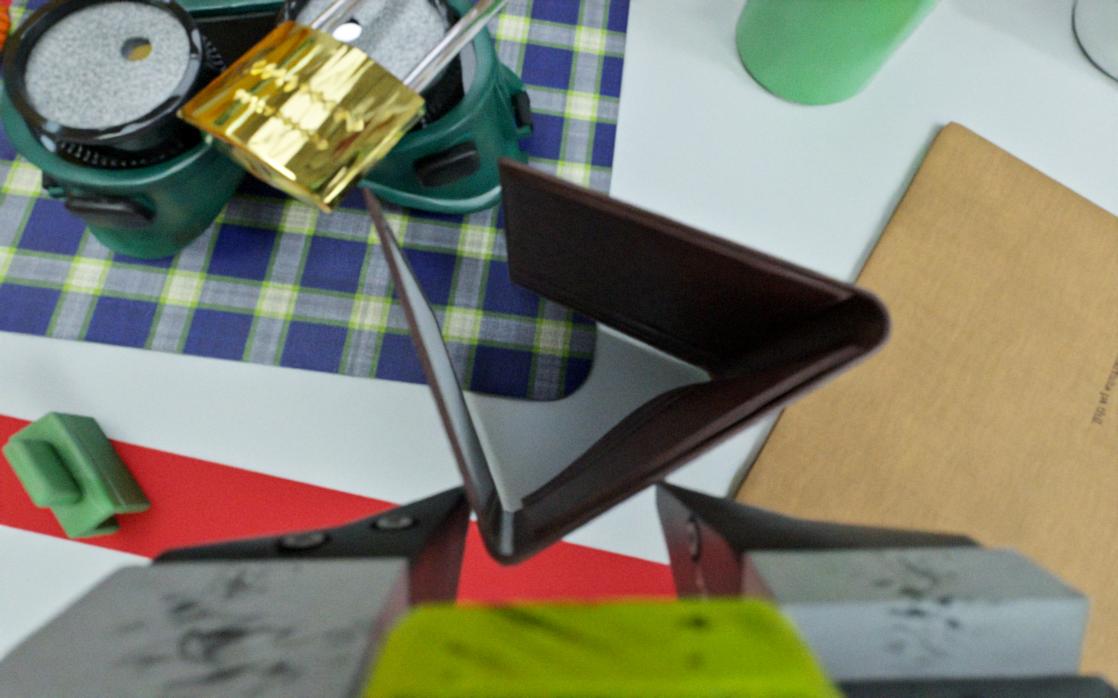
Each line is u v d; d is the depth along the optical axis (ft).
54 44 0.563
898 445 0.727
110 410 0.680
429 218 0.768
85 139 0.527
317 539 0.271
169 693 0.169
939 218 0.820
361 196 0.769
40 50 0.560
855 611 0.211
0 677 0.176
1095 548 0.710
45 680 0.174
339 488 0.676
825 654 0.214
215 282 0.723
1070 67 0.929
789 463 0.710
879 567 0.234
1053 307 0.795
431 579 0.289
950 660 0.216
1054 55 0.933
